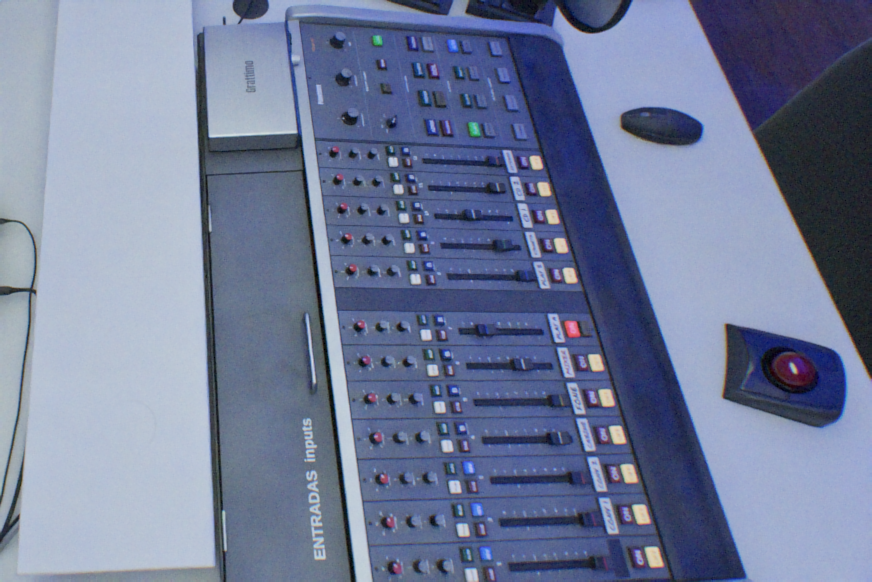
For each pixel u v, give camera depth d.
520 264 0.981
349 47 1.122
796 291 1.022
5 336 1.027
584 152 1.085
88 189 0.948
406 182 1.016
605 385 0.914
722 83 1.193
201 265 0.892
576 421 0.884
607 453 0.872
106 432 0.801
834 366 0.931
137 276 0.888
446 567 0.770
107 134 0.987
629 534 0.830
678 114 1.128
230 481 0.831
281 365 0.893
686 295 1.024
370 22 1.144
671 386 0.927
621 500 0.847
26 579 0.881
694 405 0.953
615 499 0.847
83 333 0.855
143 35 1.068
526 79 1.139
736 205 1.088
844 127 1.176
